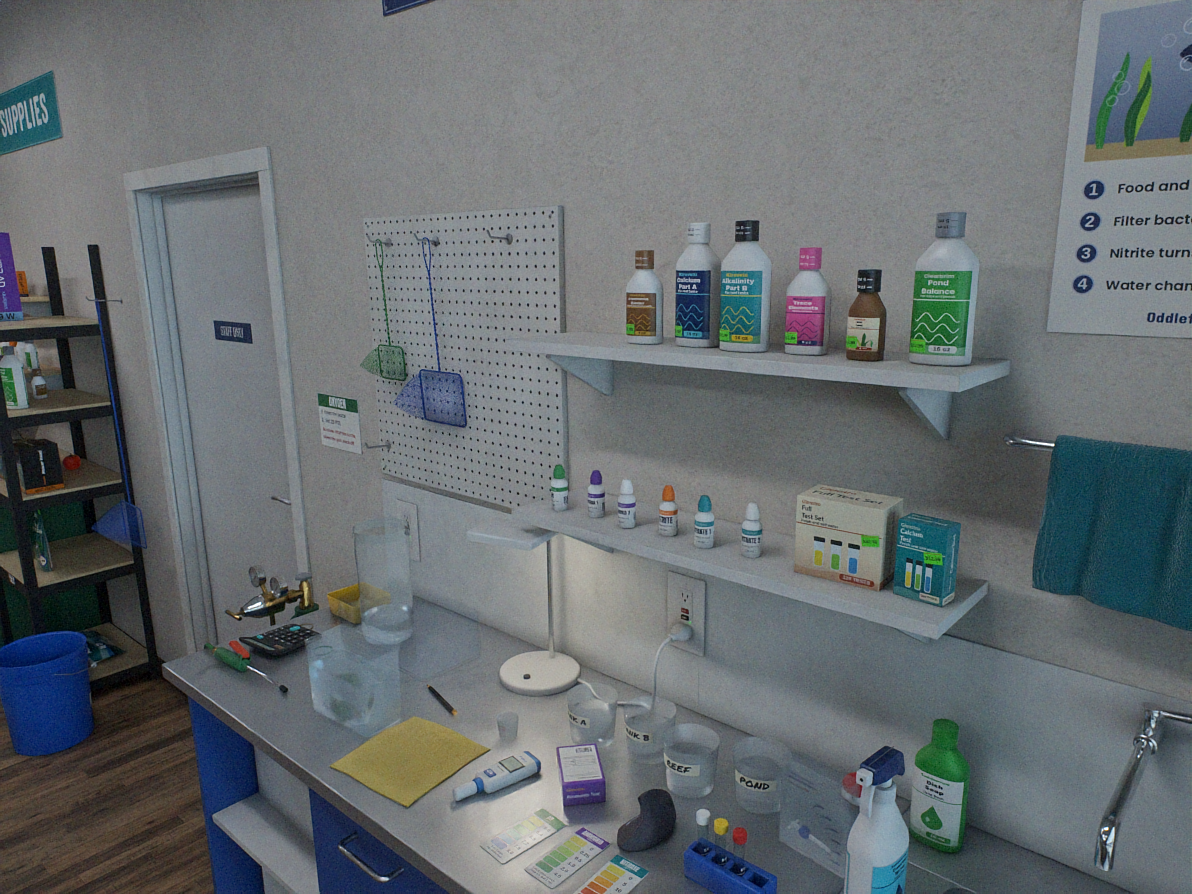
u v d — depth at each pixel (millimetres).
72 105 3164
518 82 1652
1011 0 1069
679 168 1442
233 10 2295
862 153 1230
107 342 3316
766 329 1255
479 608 2033
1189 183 981
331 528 2451
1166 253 1008
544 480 1783
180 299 3027
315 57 2084
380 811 1349
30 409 3201
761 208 1353
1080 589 1072
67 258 3494
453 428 1957
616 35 1478
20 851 2588
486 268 1783
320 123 2120
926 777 1235
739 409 1450
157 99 2692
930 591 1132
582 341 1456
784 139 1306
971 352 1087
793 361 1151
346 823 1448
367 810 1351
